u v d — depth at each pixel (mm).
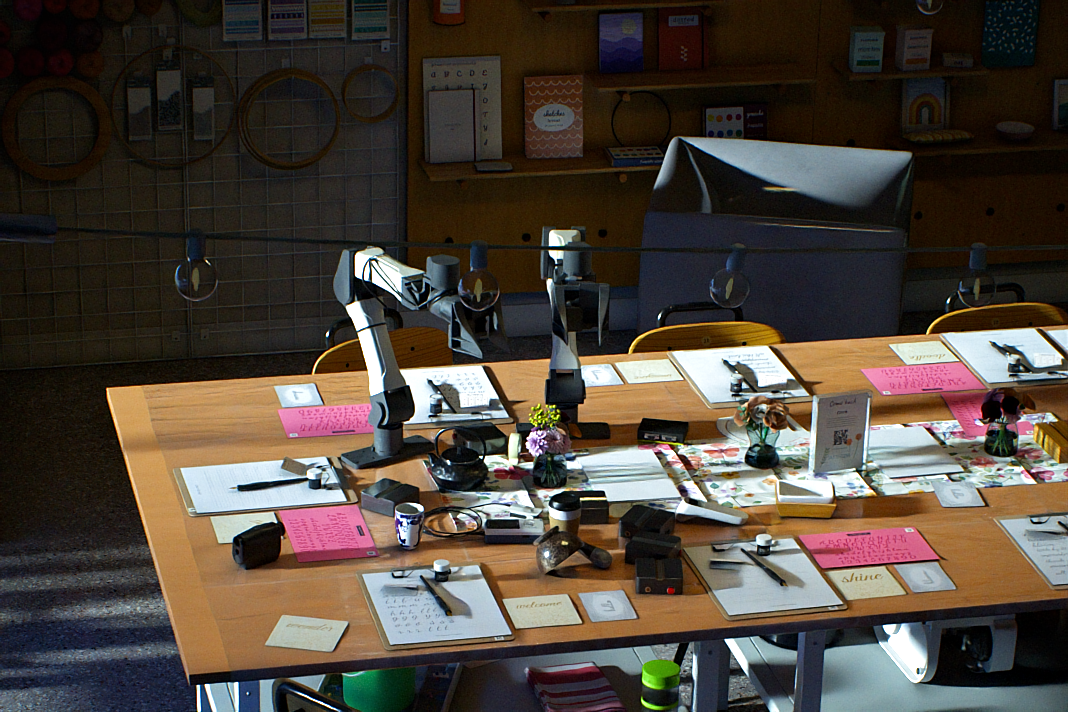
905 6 9006
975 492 6372
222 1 8496
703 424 6664
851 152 8577
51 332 8843
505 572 5963
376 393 6381
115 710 7005
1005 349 7109
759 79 8810
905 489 6377
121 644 7303
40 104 8552
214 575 5912
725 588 5914
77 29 8394
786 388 6851
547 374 6900
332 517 6166
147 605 7496
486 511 6215
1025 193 9364
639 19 8799
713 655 6259
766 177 8539
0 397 8657
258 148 8762
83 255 8769
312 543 6053
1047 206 9402
